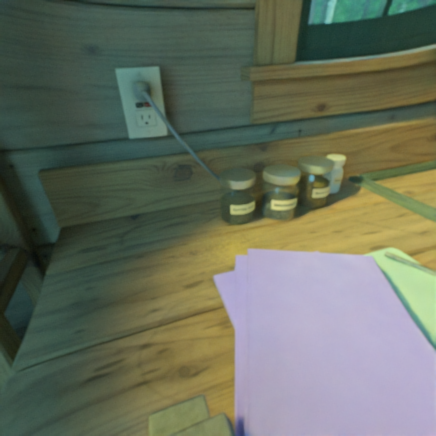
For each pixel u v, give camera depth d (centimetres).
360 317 29.0
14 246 52.2
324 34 63.4
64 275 42.2
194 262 43.6
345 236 48.5
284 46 52.8
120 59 47.2
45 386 28.4
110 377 28.6
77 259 45.4
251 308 30.3
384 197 60.2
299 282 33.6
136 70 44.8
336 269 35.4
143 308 36.0
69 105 48.1
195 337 32.1
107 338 32.7
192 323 33.7
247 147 58.3
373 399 22.6
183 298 37.2
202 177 58.3
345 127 68.6
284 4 49.5
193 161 55.8
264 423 21.2
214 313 34.9
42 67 44.7
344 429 21.0
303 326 28.2
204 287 38.8
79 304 37.1
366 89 63.4
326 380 23.6
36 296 58.9
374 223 51.8
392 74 63.6
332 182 61.7
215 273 41.2
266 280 34.0
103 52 46.0
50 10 42.2
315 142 63.1
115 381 28.2
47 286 40.3
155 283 39.9
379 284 32.9
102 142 53.5
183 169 56.0
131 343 31.8
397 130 69.1
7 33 42.2
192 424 18.1
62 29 43.4
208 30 49.2
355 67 56.7
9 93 45.1
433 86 68.9
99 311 35.9
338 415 21.6
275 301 31.1
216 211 57.9
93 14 43.6
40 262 57.8
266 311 29.9
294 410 21.8
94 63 46.4
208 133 58.5
